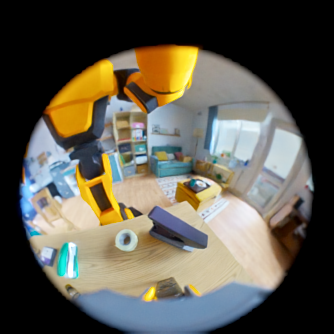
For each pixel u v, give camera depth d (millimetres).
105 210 274
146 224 190
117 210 276
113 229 161
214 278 70
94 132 127
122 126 1140
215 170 1867
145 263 107
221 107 889
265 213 778
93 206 207
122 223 182
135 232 166
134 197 1341
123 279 68
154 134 1869
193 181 864
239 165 1232
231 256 99
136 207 1140
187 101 1145
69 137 69
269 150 483
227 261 93
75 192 1156
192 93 766
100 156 229
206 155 2108
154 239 156
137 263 104
